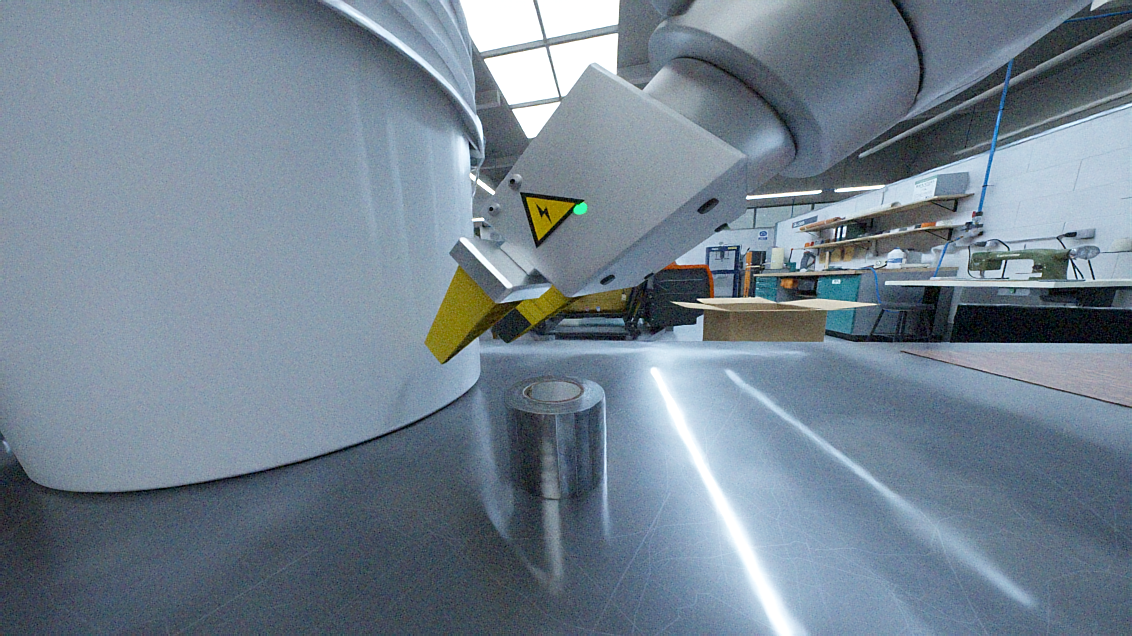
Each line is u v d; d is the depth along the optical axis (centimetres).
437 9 17.3
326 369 14.6
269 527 10.9
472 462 14.4
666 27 7.6
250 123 11.7
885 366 26.7
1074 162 186.7
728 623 7.4
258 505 12.0
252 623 7.7
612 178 8.5
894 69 6.2
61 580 9.1
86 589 8.8
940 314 257.7
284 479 13.6
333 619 7.8
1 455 16.6
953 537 9.5
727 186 7.8
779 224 506.5
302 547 10.0
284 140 12.4
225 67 11.1
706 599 8.0
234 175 11.7
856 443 14.9
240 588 8.7
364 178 14.6
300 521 11.1
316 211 13.4
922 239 277.6
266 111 11.9
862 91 6.5
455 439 16.6
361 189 14.6
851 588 8.1
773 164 8.8
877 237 304.1
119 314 11.2
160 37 10.2
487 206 11.2
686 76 7.9
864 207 339.2
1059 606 7.5
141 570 9.3
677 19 7.3
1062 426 15.8
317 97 12.9
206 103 11.0
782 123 7.7
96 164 10.2
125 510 12.0
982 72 9.0
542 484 11.7
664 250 11.3
